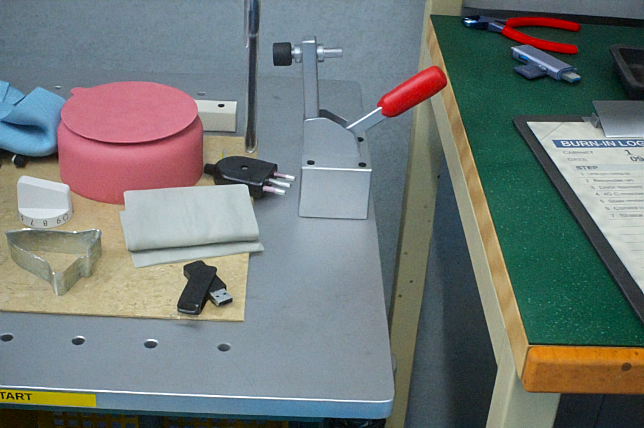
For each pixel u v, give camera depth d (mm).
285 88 1042
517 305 626
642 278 648
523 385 597
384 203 1269
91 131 810
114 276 739
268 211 833
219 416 675
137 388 640
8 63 1160
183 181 839
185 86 1033
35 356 660
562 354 584
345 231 814
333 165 809
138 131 816
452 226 1289
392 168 1242
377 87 1184
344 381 658
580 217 713
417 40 1153
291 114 991
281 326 704
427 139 1141
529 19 1042
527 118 848
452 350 1398
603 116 834
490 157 790
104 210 816
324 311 721
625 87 915
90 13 1129
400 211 1275
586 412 1466
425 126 1132
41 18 1131
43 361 656
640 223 708
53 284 712
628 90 904
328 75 1175
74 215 807
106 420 1153
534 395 635
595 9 1085
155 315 702
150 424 973
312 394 645
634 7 1084
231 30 1144
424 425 1473
